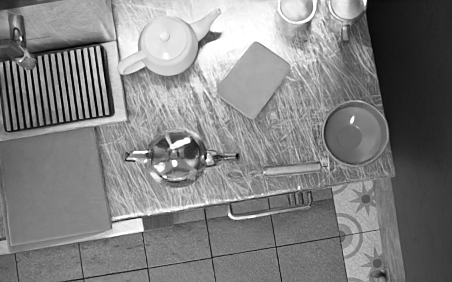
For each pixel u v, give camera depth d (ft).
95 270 7.160
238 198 4.300
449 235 4.840
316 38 4.408
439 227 5.054
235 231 7.205
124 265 7.166
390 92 5.998
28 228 4.237
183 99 4.365
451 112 4.481
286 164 4.263
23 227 4.238
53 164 4.286
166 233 7.202
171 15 4.221
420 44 4.962
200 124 4.348
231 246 7.188
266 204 7.236
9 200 4.255
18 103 4.206
